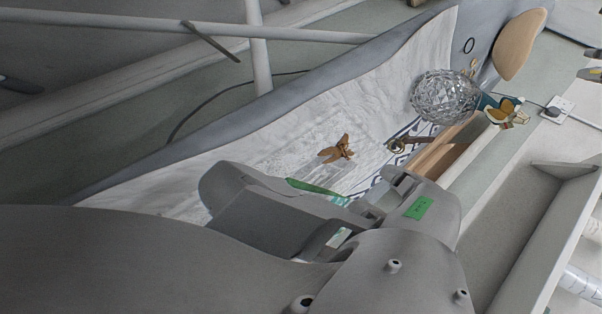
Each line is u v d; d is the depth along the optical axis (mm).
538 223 560
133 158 489
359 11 828
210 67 624
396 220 90
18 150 464
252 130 152
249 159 161
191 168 135
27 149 467
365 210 191
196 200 149
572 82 826
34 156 463
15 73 464
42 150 470
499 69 426
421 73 272
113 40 531
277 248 81
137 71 570
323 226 89
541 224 535
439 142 514
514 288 420
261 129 155
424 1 896
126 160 486
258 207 80
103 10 495
